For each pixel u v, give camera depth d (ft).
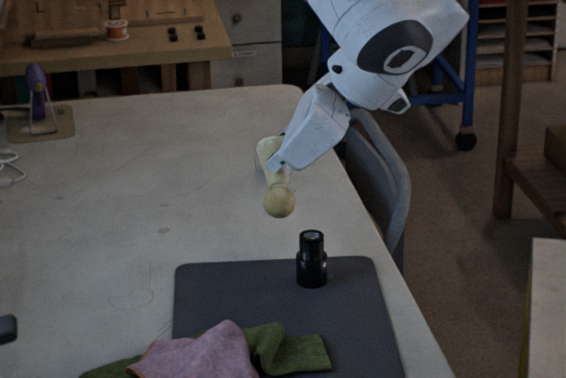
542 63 13.673
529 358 4.156
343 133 4.329
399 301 4.551
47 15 7.054
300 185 5.578
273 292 4.610
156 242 5.047
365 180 6.129
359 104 4.391
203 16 7.625
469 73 11.462
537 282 4.669
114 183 5.631
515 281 9.358
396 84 4.363
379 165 5.847
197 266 4.818
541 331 4.324
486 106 13.064
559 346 4.224
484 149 11.910
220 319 4.424
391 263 4.841
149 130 6.268
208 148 6.021
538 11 13.422
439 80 12.894
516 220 10.384
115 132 6.249
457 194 10.912
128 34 7.251
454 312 8.929
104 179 5.676
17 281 4.736
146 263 4.870
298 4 13.993
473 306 9.007
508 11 9.578
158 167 5.803
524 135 12.249
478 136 12.239
